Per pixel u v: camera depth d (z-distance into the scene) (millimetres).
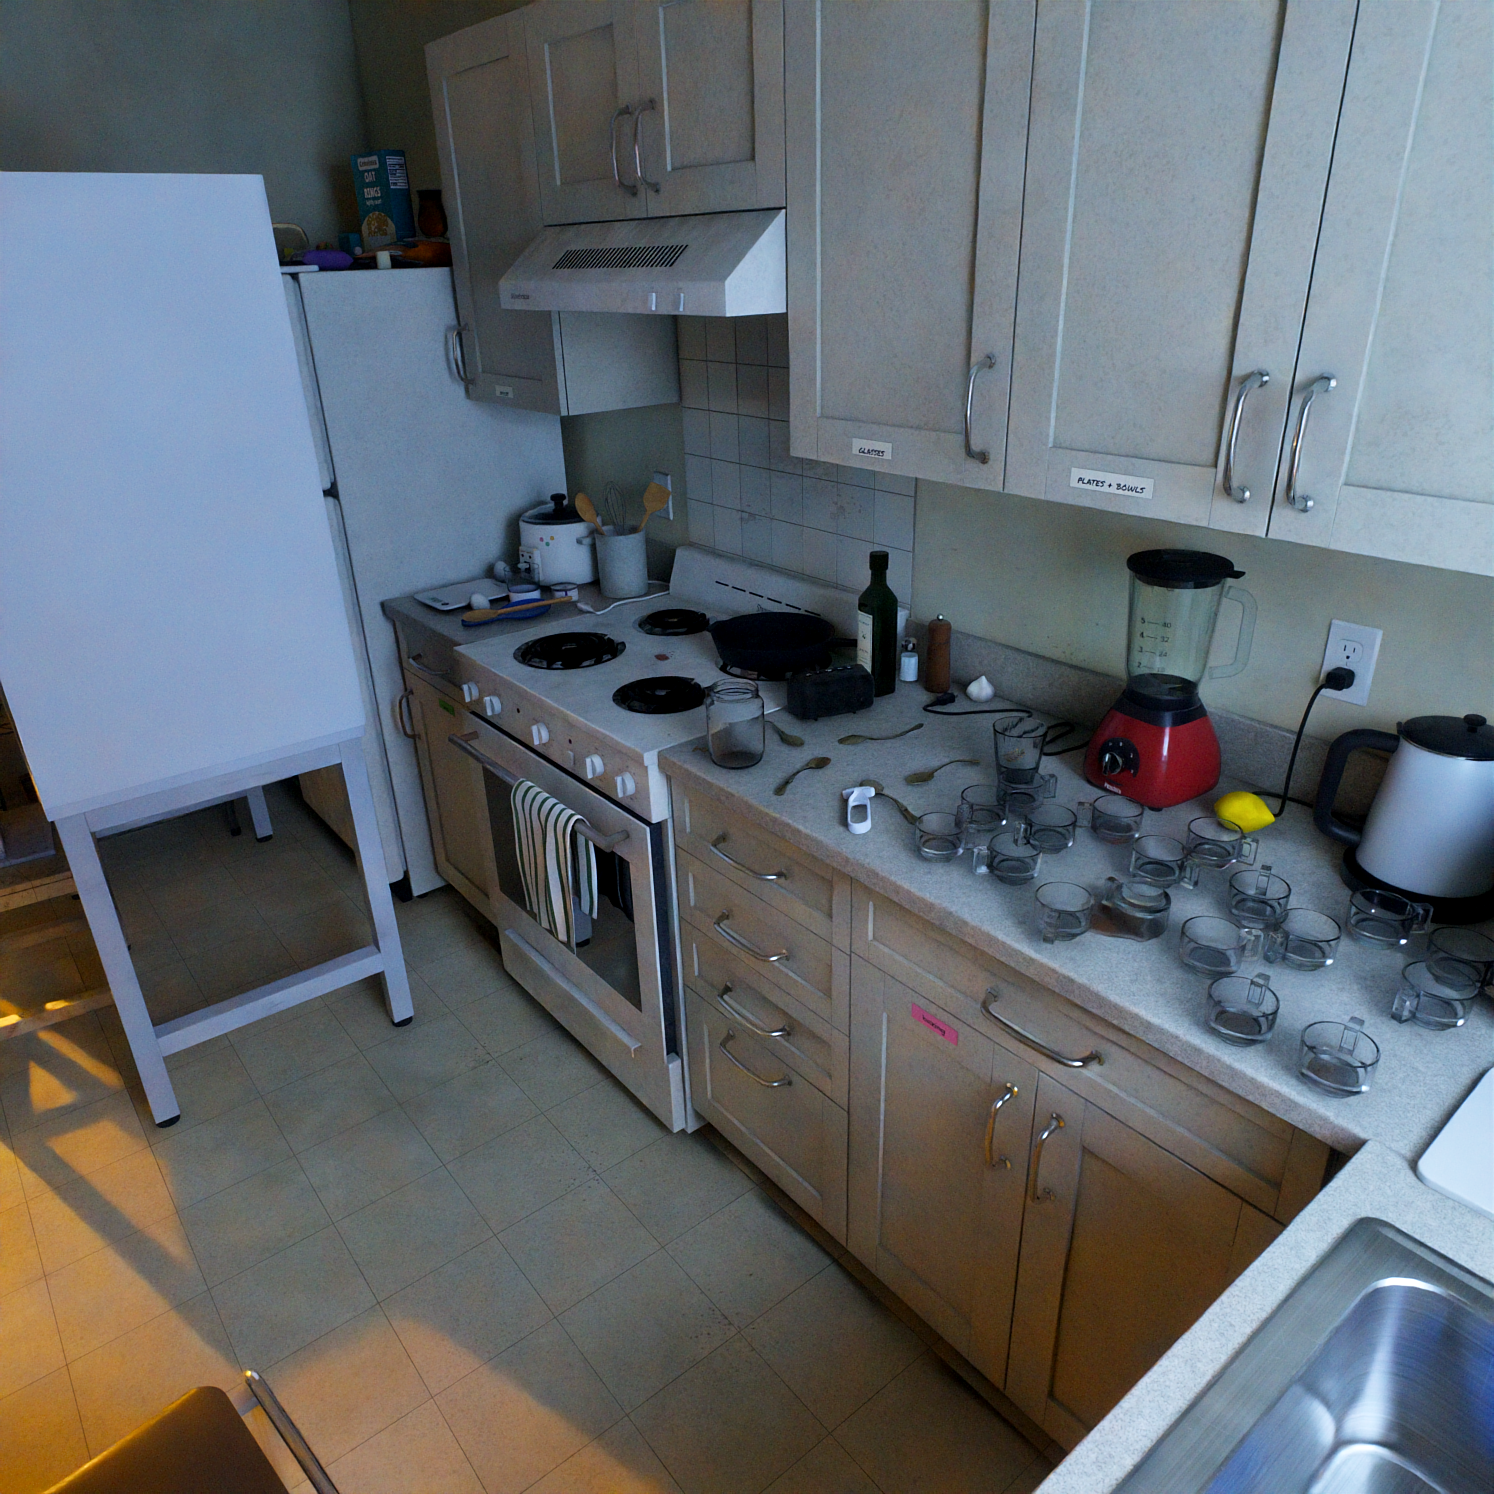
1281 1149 1143
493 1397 1780
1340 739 1380
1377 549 1161
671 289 1785
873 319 1631
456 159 2464
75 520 1890
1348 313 1119
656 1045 2154
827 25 1544
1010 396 1470
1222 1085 1143
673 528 2769
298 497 2101
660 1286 1962
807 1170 1943
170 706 2080
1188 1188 1248
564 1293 1955
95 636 1965
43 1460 1708
